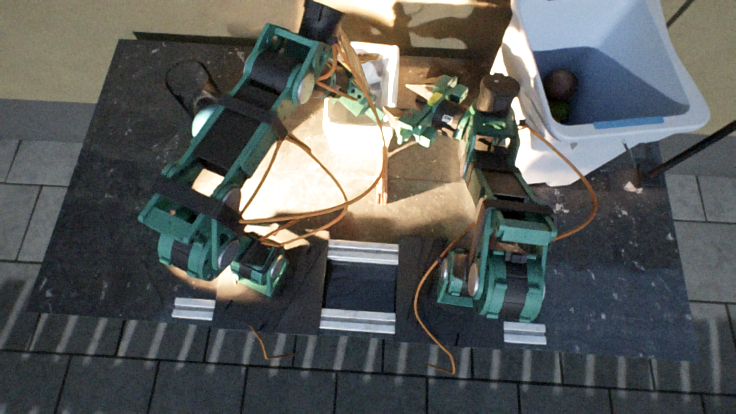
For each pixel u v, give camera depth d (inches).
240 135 18.56
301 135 40.67
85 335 64.06
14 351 63.29
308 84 20.54
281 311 32.88
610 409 60.70
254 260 24.16
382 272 36.18
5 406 60.62
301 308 33.34
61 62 52.71
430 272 33.97
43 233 69.63
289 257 34.37
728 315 65.31
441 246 35.12
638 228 37.59
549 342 34.22
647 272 36.22
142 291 35.58
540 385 61.79
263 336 64.02
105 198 38.49
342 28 44.11
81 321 64.76
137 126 40.98
